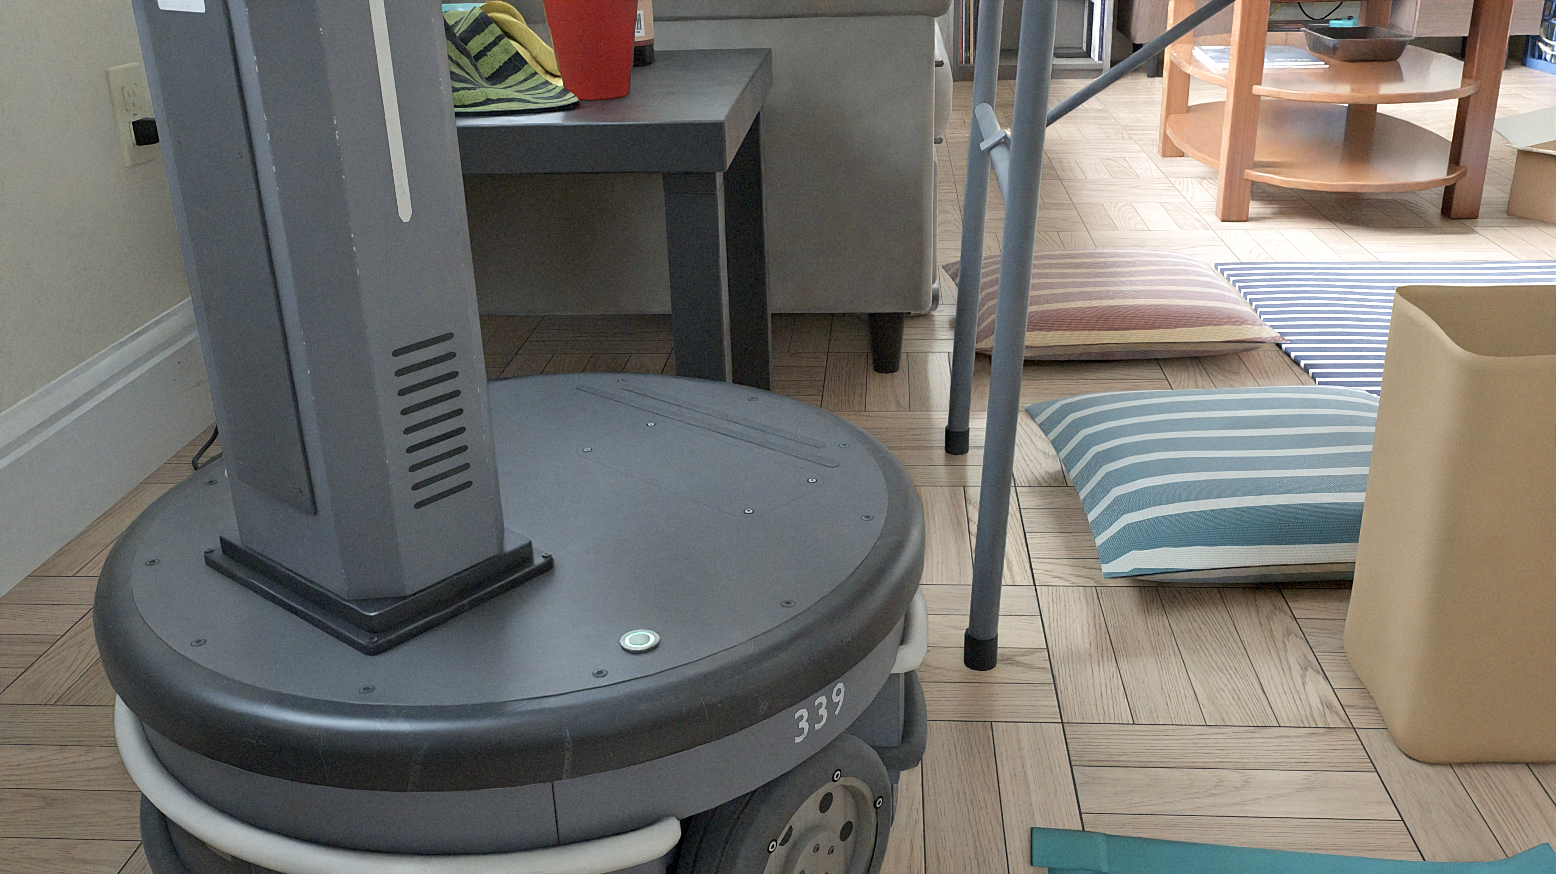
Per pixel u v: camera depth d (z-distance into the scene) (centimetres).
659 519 88.2
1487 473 94.7
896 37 166.1
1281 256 236.6
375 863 70.7
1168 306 185.5
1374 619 111.7
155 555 85.7
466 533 78.0
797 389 183.7
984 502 113.0
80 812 104.1
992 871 94.9
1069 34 464.2
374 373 70.9
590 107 125.2
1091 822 99.4
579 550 84.5
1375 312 204.1
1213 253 239.7
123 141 160.5
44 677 122.2
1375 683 110.7
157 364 165.4
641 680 70.8
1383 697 108.6
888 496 90.5
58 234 148.7
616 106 125.3
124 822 102.9
